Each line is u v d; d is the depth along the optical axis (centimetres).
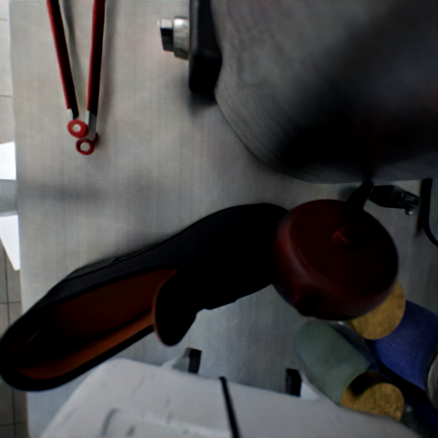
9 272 89.1
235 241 18.7
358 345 30.6
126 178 21.9
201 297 16.0
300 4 8.1
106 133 21.1
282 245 15.0
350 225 13.0
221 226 19.7
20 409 94.8
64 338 18.7
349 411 12.5
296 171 20.4
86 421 9.6
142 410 10.6
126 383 12.1
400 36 6.5
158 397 11.5
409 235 30.8
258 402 12.1
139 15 20.8
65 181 20.7
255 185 25.0
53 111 20.0
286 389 16.9
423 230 31.3
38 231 20.6
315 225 15.0
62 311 18.4
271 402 12.3
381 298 12.9
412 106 8.0
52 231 20.9
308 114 11.9
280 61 10.7
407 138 9.5
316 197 26.9
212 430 10.1
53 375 15.3
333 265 13.4
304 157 16.4
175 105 22.3
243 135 20.2
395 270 13.2
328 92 9.9
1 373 13.5
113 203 21.8
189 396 11.9
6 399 93.2
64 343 18.5
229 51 14.3
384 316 18.5
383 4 6.2
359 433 11.1
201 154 23.3
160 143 22.3
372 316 18.2
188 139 22.9
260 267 19.4
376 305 13.3
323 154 14.5
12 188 60.5
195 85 19.6
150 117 21.9
